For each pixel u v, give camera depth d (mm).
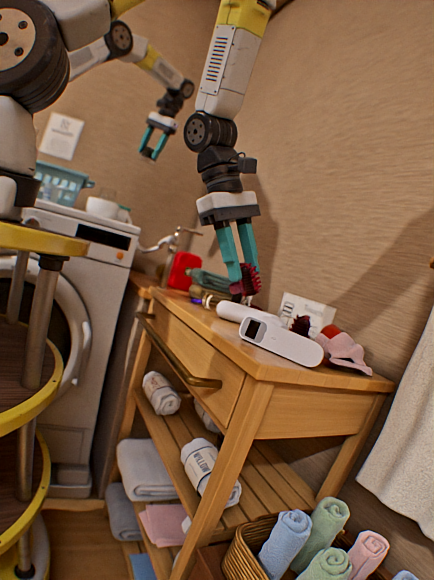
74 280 827
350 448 533
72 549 774
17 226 261
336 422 480
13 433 602
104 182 1301
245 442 393
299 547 322
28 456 429
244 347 420
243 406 387
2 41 205
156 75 776
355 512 527
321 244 759
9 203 282
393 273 564
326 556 279
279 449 757
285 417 420
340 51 764
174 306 631
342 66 752
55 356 545
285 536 325
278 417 413
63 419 926
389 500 393
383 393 511
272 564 329
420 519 353
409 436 409
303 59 942
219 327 516
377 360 567
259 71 1254
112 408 1013
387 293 571
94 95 1149
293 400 416
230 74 398
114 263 857
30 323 386
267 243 972
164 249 1519
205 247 1393
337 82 768
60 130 1142
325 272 733
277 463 686
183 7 1138
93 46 542
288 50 1048
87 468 1010
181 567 439
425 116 510
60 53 254
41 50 224
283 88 1037
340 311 673
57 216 752
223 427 424
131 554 714
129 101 1221
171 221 1490
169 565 553
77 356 846
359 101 685
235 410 400
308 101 886
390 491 397
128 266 877
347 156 711
